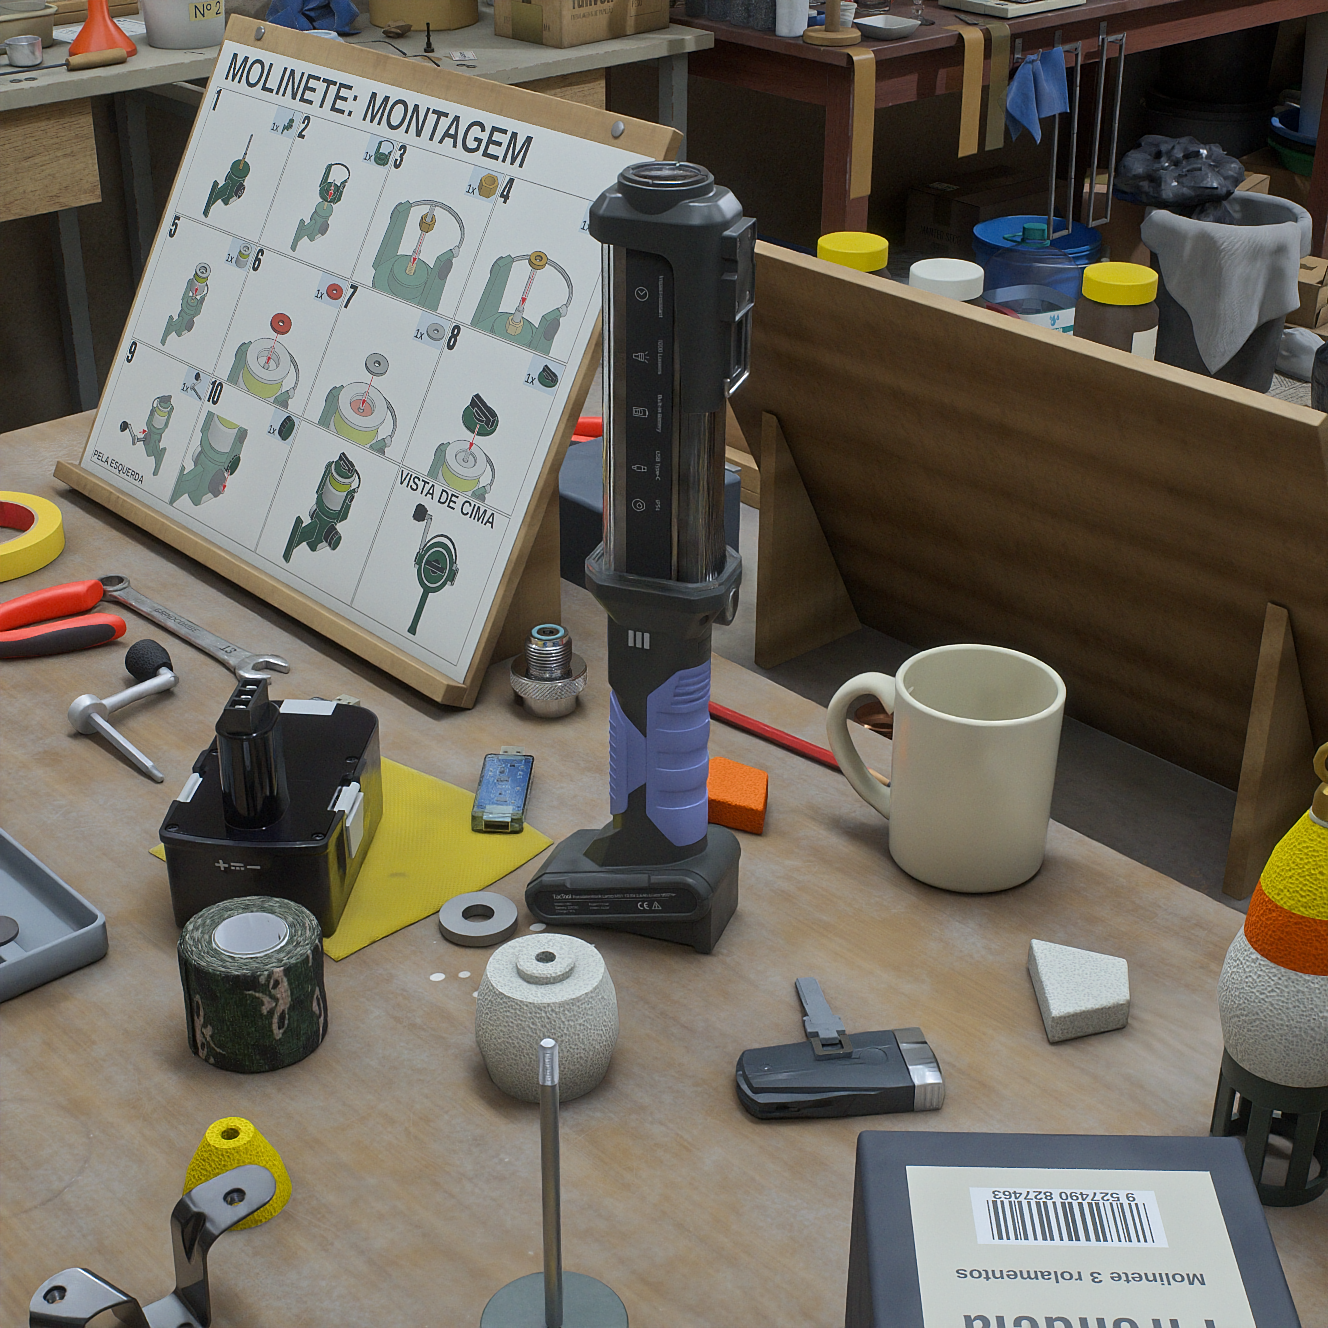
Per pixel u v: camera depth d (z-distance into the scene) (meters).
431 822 1.051
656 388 0.843
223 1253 0.783
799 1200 0.811
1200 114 4.813
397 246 1.240
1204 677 1.131
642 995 0.927
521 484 1.144
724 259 0.814
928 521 1.219
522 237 1.171
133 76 2.615
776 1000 0.925
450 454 1.184
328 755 1.003
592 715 1.152
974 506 1.169
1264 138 4.900
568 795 1.077
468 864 1.017
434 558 1.180
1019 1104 0.863
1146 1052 0.894
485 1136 0.843
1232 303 3.899
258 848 0.933
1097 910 0.989
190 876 0.949
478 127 1.209
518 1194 0.813
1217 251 3.871
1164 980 0.940
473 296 1.191
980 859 0.986
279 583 1.254
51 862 1.018
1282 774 1.084
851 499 1.267
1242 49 4.749
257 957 0.865
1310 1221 0.802
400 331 1.227
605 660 1.210
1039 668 1.004
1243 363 4.010
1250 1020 0.775
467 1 3.414
